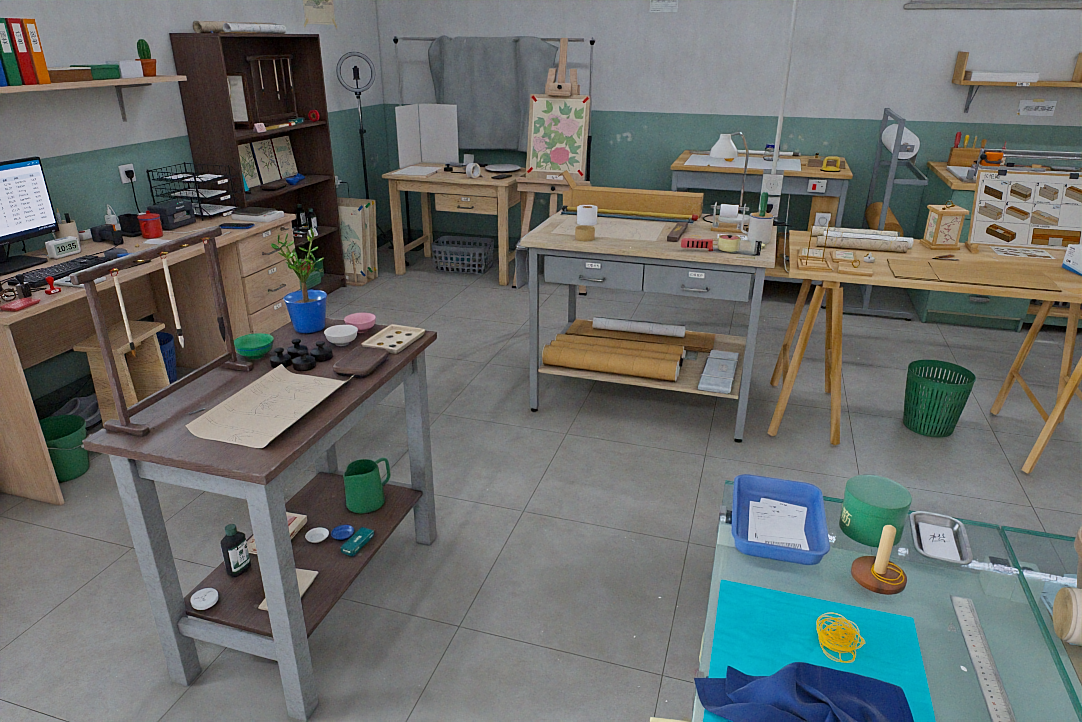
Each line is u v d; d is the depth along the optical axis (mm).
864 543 1219
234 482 1603
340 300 4791
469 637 2109
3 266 2841
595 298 4852
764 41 4841
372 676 1979
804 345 2972
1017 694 1016
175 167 3849
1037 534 1259
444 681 1965
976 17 4452
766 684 912
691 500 2739
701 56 4989
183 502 2712
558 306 4704
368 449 3066
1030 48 4433
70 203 3294
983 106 4620
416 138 5377
